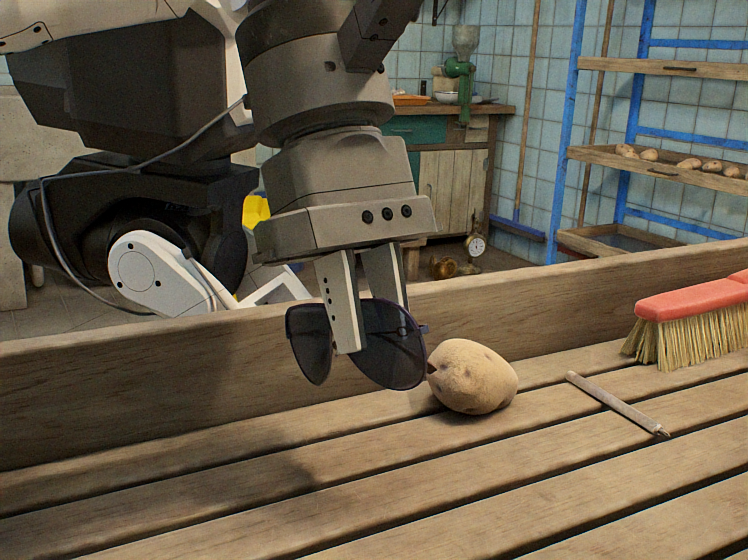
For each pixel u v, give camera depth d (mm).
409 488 477
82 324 2859
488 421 566
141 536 430
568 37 3496
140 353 506
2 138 2753
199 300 812
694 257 769
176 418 534
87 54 735
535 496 473
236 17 501
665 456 527
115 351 497
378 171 443
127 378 507
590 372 666
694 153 2965
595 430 559
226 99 757
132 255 822
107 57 730
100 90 750
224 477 480
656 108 3102
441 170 3800
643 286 743
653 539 436
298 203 416
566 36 3507
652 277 746
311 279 3503
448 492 474
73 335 492
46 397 484
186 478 478
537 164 3791
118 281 838
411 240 492
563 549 424
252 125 827
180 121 741
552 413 582
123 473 480
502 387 564
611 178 3365
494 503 465
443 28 4197
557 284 683
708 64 2445
